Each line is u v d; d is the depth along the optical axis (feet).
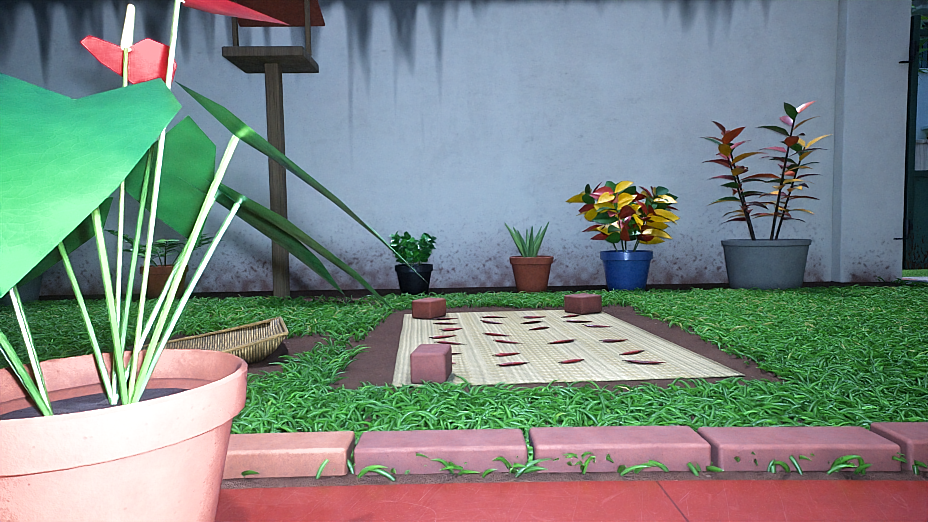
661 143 10.087
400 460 2.433
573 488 2.277
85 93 10.020
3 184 0.899
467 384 3.528
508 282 10.196
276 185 8.767
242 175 10.094
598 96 10.044
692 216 10.151
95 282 10.176
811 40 10.009
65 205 0.883
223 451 1.621
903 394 3.294
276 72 8.684
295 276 10.181
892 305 6.595
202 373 1.893
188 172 2.217
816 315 6.080
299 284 10.188
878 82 9.821
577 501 2.171
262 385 3.581
